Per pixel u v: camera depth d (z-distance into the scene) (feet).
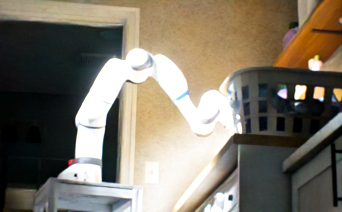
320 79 9.119
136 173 13.203
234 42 14.202
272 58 14.210
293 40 12.255
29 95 21.887
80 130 11.247
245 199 8.359
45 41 18.452
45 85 21.372
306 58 12.868
